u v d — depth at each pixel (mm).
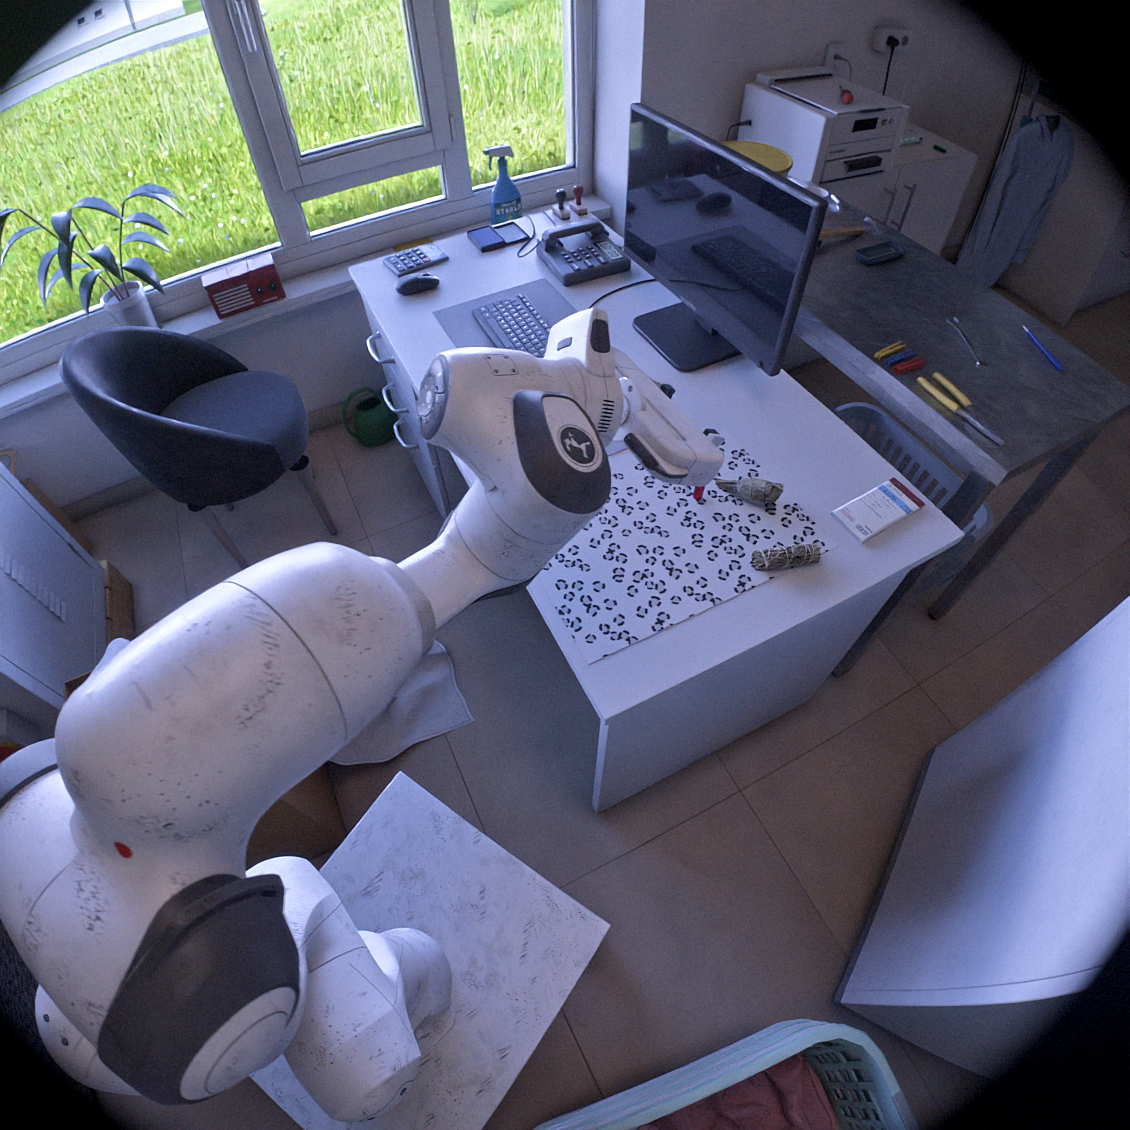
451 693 1655
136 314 1673
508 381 479
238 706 259
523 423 457
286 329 1994
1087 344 2429
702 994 1212
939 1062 1073
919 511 1008
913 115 2100
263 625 279
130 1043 213
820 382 2324
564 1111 1099
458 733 1590
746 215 995
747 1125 903
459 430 465
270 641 276
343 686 294
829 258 1299
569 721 1592
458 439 469
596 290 1455
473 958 817
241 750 258
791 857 1362
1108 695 752
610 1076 1133
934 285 1226
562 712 1608
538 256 1567
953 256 2847
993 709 1138
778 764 1492
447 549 515
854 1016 1156
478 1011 777
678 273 1242
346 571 317
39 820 269
